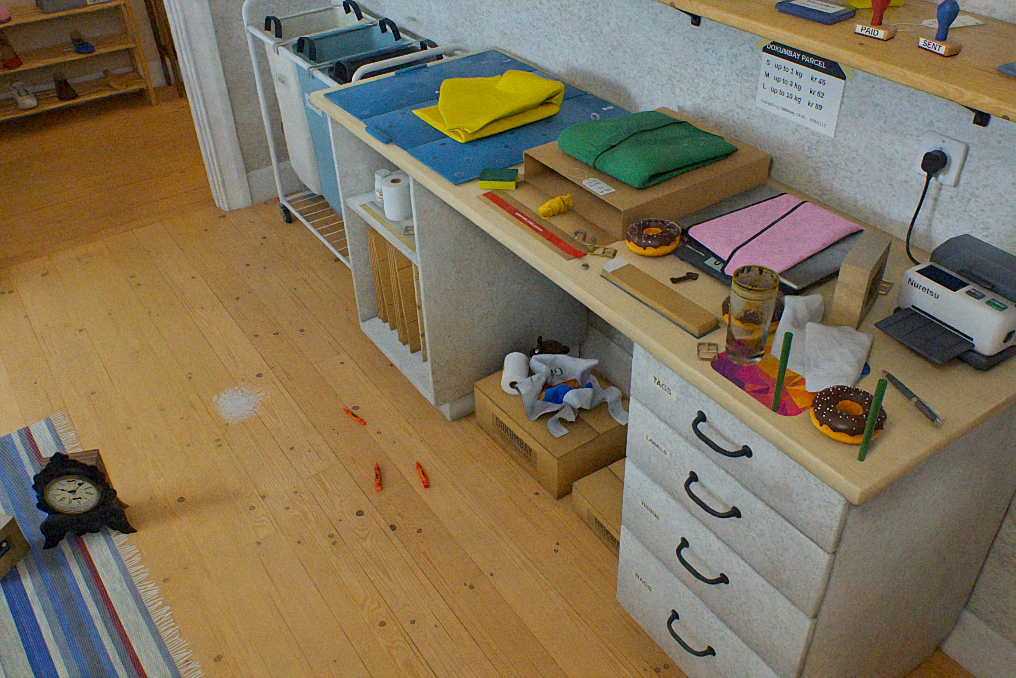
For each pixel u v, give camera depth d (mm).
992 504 1638
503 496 2402
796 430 1297
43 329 3097
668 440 1566
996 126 1483
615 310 1553
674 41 2041
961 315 1376
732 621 1600
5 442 2631
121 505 2397
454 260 2331
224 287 3276
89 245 3554
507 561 2226
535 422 2399
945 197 1608
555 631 2059
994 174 1516
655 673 1965
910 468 1258
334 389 2786
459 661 2004
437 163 2020
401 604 2132
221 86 3468
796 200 1761
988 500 1612
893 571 1503
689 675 1807
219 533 2328
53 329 3095
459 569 2210
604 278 1633
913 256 1663
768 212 1727
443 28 2901
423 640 2051
